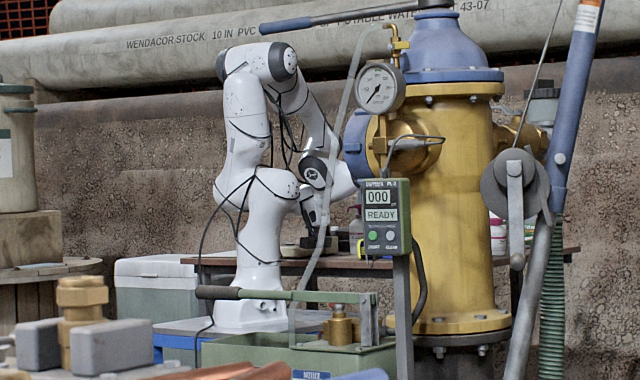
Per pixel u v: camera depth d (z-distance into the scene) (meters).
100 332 1.168
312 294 2.788
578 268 4.564
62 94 6.892
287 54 3.448
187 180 5.703
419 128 2.855
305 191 3.814
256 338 3.051
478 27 5.205
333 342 2.735
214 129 5.662
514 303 4.062
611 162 4.539
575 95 2.608
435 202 2.912
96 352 1.164
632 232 4.454
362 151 3.027
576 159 4.627
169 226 5.748
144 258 4.453
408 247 2.637
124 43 6.353
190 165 5.707
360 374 1.084
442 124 2.892
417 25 2.978
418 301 2.717
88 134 6.087
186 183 5.705
